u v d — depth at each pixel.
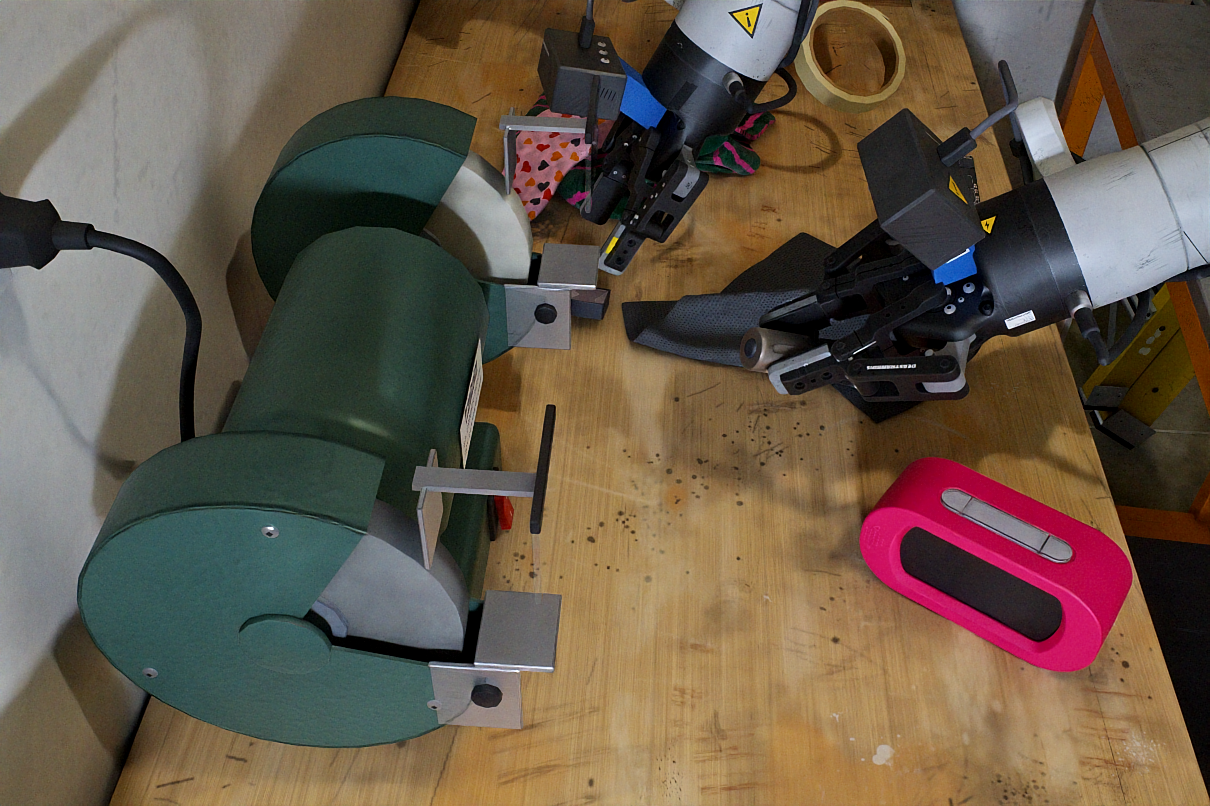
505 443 0.786
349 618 0.516
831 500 0.754
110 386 0.588
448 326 0.609
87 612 0.507
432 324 0.600
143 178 0.612
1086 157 1.433
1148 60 1.105
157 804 0.601
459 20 1.216
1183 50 1.120
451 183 0.673
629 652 0.670
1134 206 0.593
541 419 0.803
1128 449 1.946
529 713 0.641
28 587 0.519
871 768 0.621
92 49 0.550
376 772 0.615
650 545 0.726
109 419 0.589
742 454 0.782
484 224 0.691
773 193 0.999
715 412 0.810
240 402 0.561
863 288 0.676
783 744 0.630
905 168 0.584
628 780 0.614
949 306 0.636
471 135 0.663
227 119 0.726
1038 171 0.649
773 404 0.816
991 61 1.356
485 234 0.696
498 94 1.110
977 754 0.627
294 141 0.677
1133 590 0.706
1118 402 1.868
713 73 0.774
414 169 0.656
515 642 0.523
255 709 0.553
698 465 0.774
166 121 0.637
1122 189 0.596
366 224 0.684
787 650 0.672
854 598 0.699
